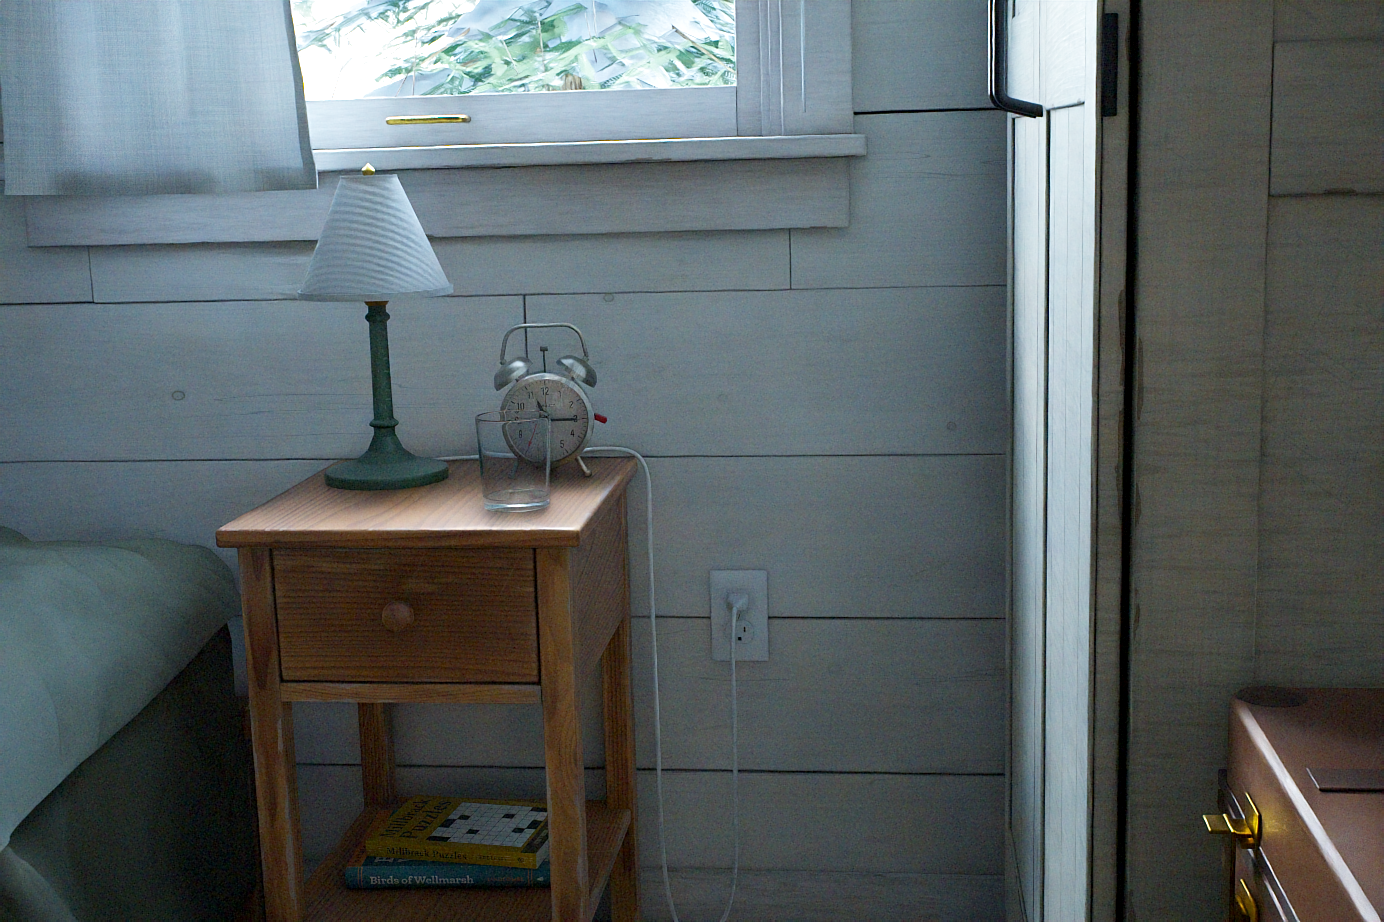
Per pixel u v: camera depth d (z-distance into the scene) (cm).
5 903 134.5
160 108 192.9
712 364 201.8
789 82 193.0
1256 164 100.9
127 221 205.4
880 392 200.0
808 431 201.9
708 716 209.7
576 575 172.4
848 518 203.0
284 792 175.5
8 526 216.2
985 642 203.9
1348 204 101.2
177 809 180.7
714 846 212.6
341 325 206.4
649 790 212.3
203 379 209.7
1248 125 100.6
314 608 171.7
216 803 192.4
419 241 186.7
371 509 176.8
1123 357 104.7
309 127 205.9
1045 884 146.2
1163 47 100.4
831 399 200.8
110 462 213.1
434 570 169.4
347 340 206.6
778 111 195.4
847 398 200.6
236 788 198.2
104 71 188.5
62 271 209.4
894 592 204.0
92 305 209.7
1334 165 100.4
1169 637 106.6
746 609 205.8
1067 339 123.9
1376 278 101.8
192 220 204.4
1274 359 103.3
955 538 201.9
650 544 203.3
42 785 152.3
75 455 213.5
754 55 198.1
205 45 186.6
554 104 201.9
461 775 215.0
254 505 211.7
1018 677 177.0
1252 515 104.7
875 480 201.8
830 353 199.9
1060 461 129.9
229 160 190.1
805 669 207.2
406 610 167.4
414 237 186.2
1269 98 100.2
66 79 194.4
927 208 195.5
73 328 210.6
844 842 210.5
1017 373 175.0
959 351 198.0
